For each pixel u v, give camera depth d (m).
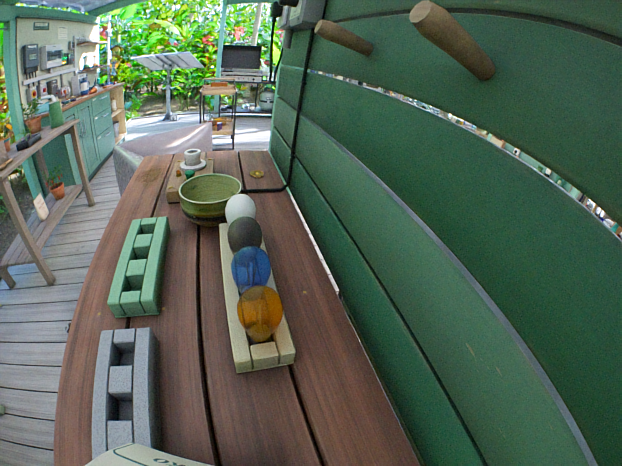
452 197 0.188
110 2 1.587
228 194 0.520
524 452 0.116
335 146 0.375
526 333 0.132
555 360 0.110
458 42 0.107
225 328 0.326
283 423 0.248
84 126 1.669
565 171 0.100
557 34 0.073
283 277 0.416
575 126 0.087
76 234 1.475
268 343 0.287
